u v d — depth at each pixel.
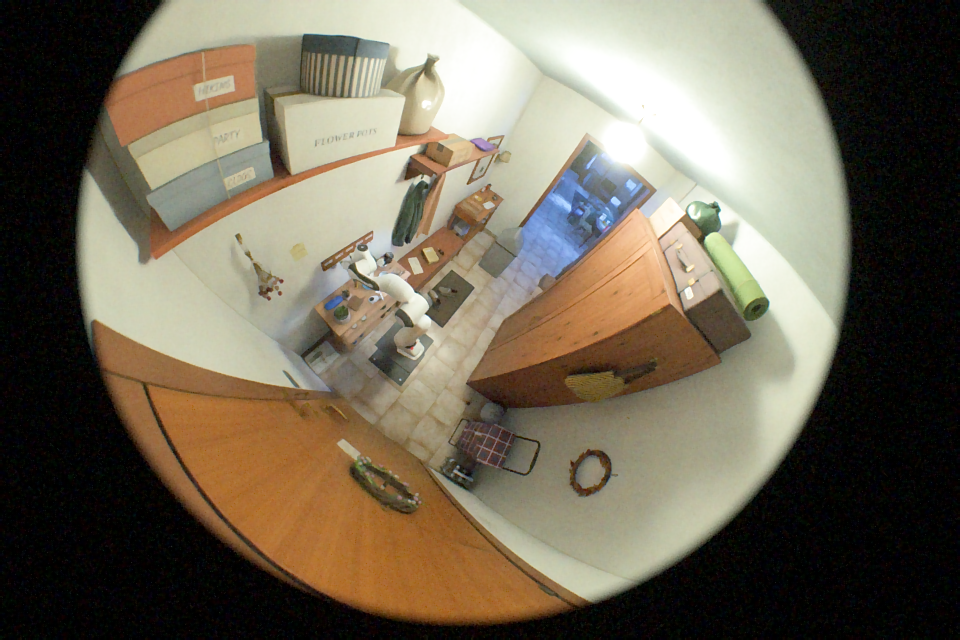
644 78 0.464
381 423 1.510
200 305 0.369
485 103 1.567
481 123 1.780
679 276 0.666
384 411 1.600
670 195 1.692
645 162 1.975
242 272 0.658
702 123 0.389
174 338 0.174
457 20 0.714
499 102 1.749
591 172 8.448
